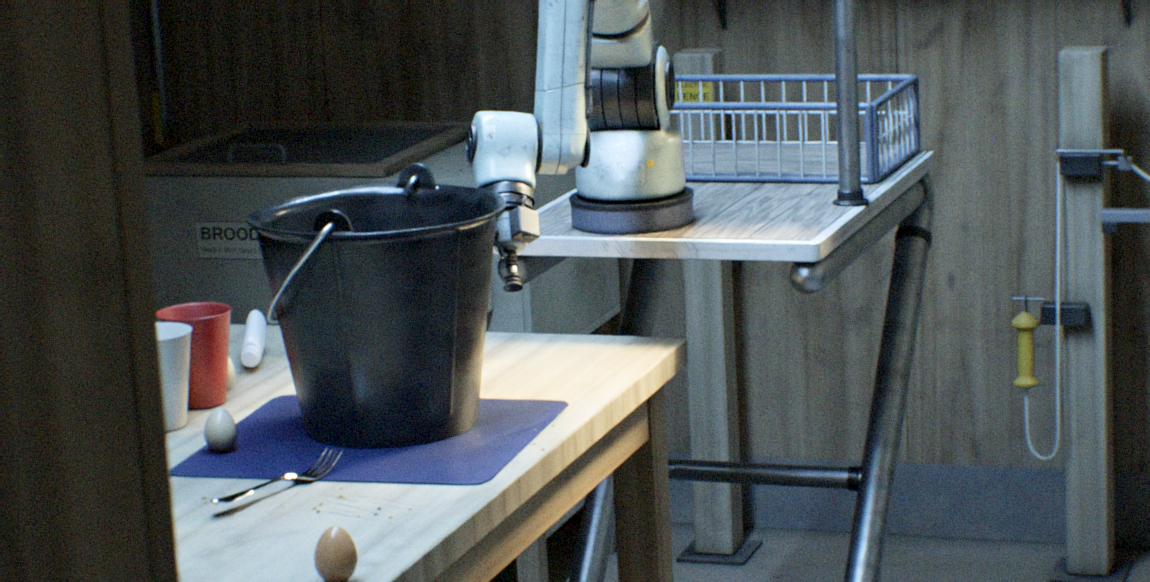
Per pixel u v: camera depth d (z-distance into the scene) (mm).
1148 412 5322
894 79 4222
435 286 3187
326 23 5709
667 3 5456
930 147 5346
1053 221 5299
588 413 3352
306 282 3187
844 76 3811
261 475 3155
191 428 3382
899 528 5541
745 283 5534
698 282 5339
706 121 5260
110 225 602
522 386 3496
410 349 3199
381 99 5706
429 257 3170
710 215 3830
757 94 5437
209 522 2994
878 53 5339
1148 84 5181
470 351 3259
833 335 5498
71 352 587
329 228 3131
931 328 5427
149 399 619
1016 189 5309
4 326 561
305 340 3225
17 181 565
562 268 5142
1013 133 5286
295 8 5724
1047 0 5208
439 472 3128
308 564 2832
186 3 5804
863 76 4238
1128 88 5195
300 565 2831
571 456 3275
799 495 5596
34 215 572
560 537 5649
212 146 5405
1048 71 5237
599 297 5346
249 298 5169
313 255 3167
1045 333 5354
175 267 5206
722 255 3665
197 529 2972
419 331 3196
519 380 3527
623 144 3743
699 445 5415
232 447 3279
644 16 3657
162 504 626
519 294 4985
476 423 3326
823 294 5485
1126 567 5252
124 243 607
